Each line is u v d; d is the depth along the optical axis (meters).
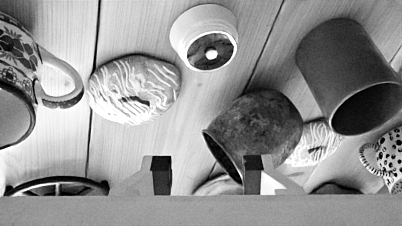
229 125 0.465
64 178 0.536
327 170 0.705
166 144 0.560
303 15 0.449
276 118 0.464
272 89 0.525
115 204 0.178
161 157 0.227
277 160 0.472
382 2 0.459
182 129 0.544
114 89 0.444
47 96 0.338
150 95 0.457
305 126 0.587
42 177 0.554
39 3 0.373
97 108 0.463
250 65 0.486
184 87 0.489
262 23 0.445
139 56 0.435
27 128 0.350
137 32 0.419
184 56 0.414
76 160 0.544
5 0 0.364
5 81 0.313
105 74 0.434
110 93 0.444
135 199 0.181
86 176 0.581
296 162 0.628
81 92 0.348
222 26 0.408
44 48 0.409
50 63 0.370
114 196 0.184
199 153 0.591
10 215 0.173
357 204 0.176
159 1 0.398
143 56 0.437
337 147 0.628
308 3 0.438
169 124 0.531
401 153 0.614
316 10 0.448
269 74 0.504
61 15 0.387
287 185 0.201
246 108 0.471
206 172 0.630
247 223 0.167
